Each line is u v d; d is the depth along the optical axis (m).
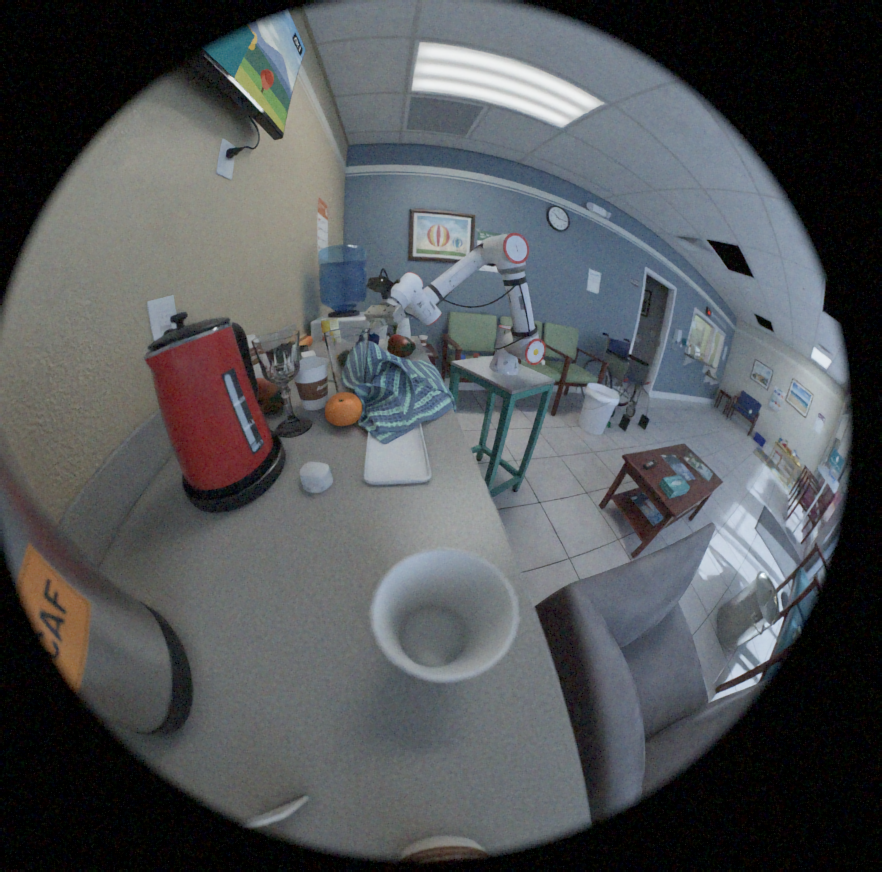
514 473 1.467
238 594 0.164
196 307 0.375
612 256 1.991
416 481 0.316
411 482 0.316
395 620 0.145
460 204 1.746
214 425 0.218
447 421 0.455
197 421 0.202
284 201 0.651
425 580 0.155
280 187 0.578
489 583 0.134
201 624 0.123
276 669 0.114
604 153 0.753
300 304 1.068
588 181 1.326
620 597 0.299
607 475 1.601
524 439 2.018
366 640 0.153
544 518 1.308
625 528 1.158
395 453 0.366
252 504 0.265
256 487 0.269
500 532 0.254
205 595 0.150
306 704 0.094
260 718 0.069
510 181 1.584
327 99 0.517
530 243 1.977
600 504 1.332
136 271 0.173
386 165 1.457
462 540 0.246
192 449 0.207
